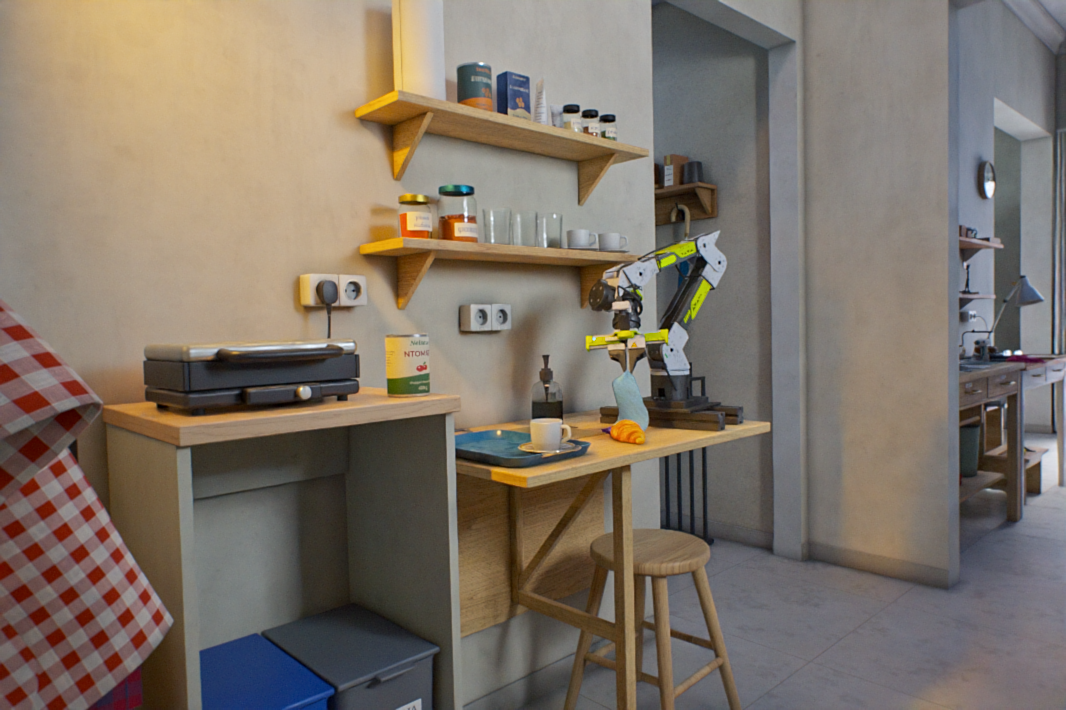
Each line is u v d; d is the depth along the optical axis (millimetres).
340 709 1168
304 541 1483
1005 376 3266
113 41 1235
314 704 1125
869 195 2761
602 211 2100
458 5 1735
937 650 2152
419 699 1265
